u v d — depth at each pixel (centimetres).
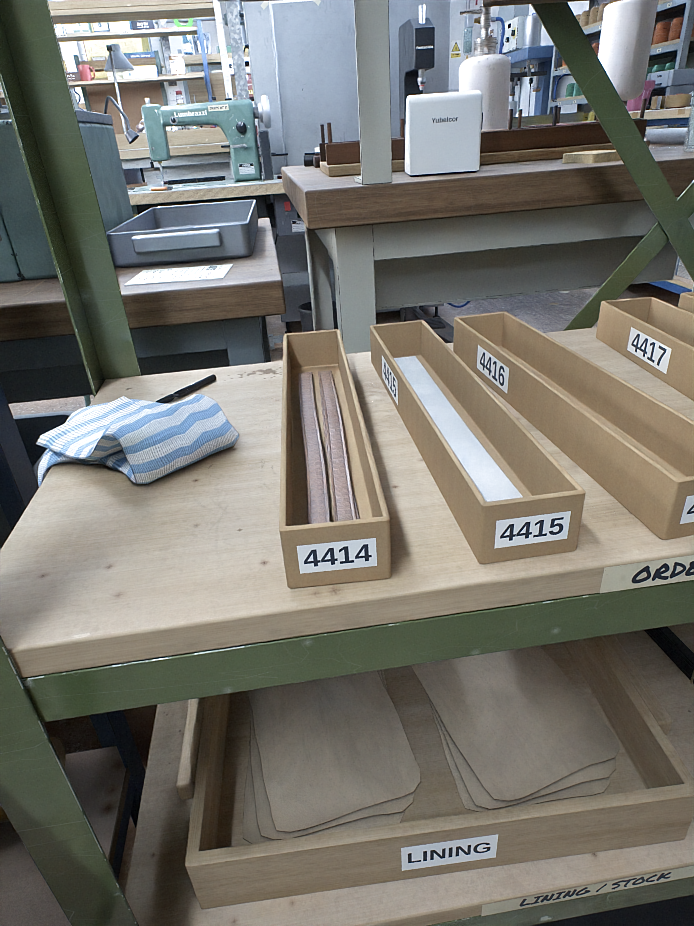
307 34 249.8
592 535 29.9
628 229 65.5
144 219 89.1
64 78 43.9
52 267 67.5
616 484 32.2
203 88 451.5
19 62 43.1
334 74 257.9
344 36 251.9
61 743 71.4
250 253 72.4
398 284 71.6
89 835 32.0
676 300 319.3
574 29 47.1
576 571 27.8
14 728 27.4
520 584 27.8
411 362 50.1
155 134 222.4
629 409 37.7
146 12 243.9
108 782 71.5
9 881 62.6
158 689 27.9
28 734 27.7
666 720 47.8
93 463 40.0
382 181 57.4
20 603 28.2
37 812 30.5
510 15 545.1
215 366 73.4
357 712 55.5
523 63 488.8
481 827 41.4
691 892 45.9
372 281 64.2
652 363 47.3
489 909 42.7
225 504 34.7
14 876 63.0
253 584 28.3
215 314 60.7
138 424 36.0
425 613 27.8
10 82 41.9
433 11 251.9
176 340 64.6
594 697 55.9
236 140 226.4
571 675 58.2
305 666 28.5
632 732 49.6
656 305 54.0
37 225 65.3
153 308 59.6
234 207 96.9
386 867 42.7
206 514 33.9
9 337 59.1
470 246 64.0
